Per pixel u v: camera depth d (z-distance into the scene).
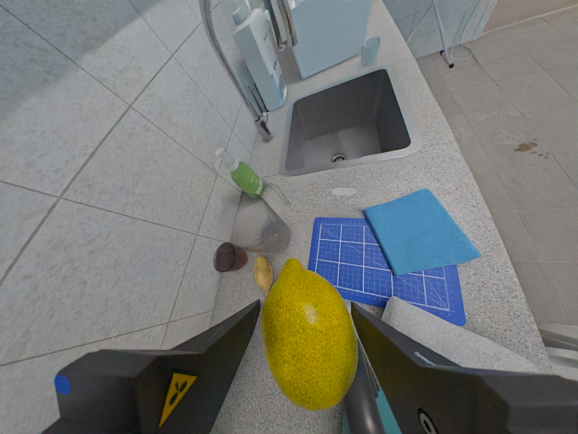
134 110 0.246
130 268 0.235
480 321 0.197
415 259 0.241
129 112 0.239
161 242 0.279
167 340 0.279
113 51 0.221
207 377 0.057
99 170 0.207
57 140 0.173
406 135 0.354
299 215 0.375
